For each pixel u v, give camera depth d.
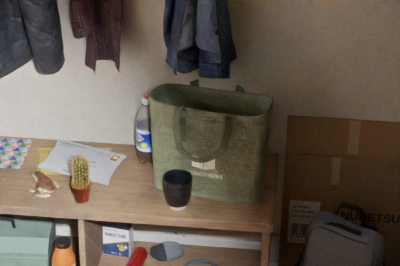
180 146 3.207
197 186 3.325
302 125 3.535
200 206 3.306
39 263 3.522
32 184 3.397
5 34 3.355
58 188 3.380
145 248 3.743
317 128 3.533
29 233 3.542
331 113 3.512
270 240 3.612
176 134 3.203
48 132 3.662
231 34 3.303
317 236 3.373
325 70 3.440
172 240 3.797
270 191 3.375
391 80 3.433
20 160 3.503
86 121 3.625
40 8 3.202
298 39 3.398
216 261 3.686
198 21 3.219
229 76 3.379
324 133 3.537
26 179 3.420
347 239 3.334
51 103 3.606
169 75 3.508
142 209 3.291
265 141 3.245
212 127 3.202
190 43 3.237
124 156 3.491
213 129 3.203
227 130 3.161
